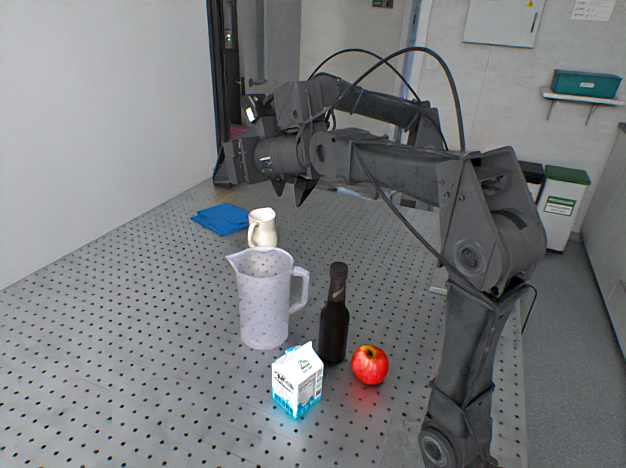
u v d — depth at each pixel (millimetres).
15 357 762
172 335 831
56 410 669
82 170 1055
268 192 1489
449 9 2791
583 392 1858
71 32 947
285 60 3065
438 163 396
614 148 2731
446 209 389
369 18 4109
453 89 388
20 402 678
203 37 1371
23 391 697
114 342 806
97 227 1139
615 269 2255
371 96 813
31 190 943
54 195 998
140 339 817
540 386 1876
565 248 3029
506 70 2823
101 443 623
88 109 1032
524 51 2738
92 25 992
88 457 603
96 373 738
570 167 2937
